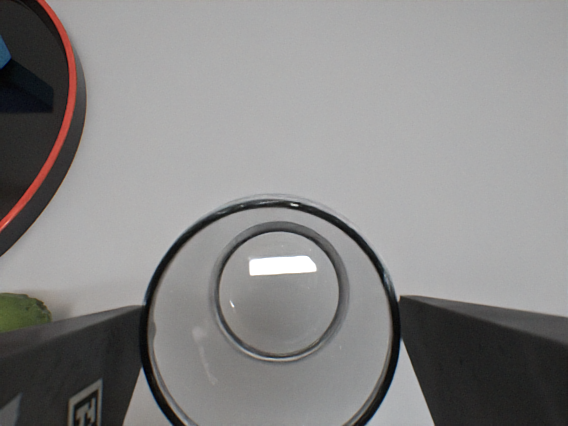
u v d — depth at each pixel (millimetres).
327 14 390
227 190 311
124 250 288
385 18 391
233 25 378
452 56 376
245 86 351
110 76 348
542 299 289
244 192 311
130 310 104
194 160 320
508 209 316
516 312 80
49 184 292
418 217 309
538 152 338
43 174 285
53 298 273
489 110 353
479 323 75
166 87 346
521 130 346
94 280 279
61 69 343
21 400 60
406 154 331
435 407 97
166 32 371
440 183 322
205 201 306
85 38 363
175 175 314
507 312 81
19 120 321
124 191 306
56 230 291
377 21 389
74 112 310
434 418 98
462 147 337
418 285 288
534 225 312
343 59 369
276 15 386
